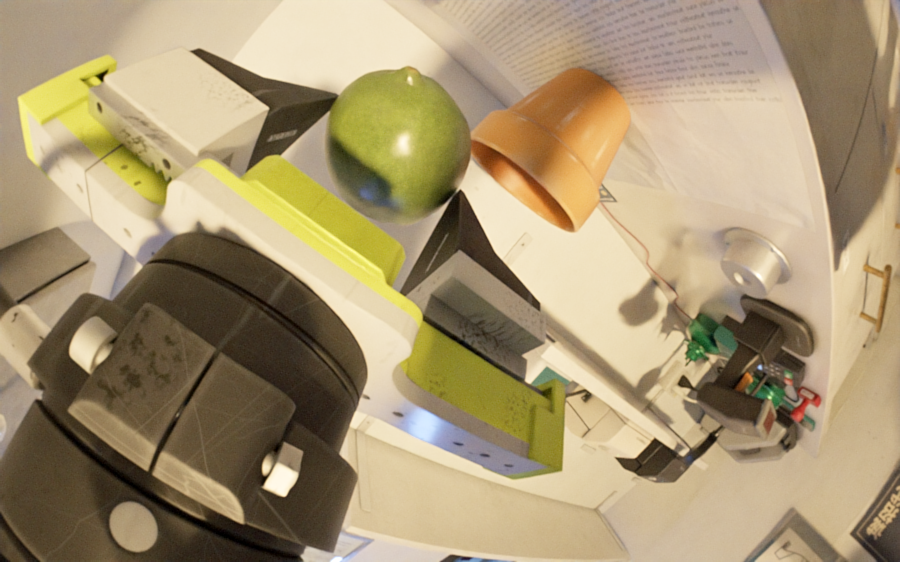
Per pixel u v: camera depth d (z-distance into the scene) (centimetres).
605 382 48.8
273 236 5.3
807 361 35.8
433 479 69.2
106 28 14.7
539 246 63.1
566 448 86.9
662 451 67.4
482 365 10.0
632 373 83.0
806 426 50.6
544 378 44.7
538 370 43.9
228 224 5.0
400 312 6.3
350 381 6.1
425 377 8.5
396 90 11.6
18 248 16.4
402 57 46.3
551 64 32.4
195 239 5.1
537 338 10.5
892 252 32.7
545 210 39.0
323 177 49.8
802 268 24.8
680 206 37.7
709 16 14.0
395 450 69.7
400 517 53.0
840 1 12.5
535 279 65.3
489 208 58.2
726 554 68.5
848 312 28.7
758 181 22.5
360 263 6.2
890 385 52.2
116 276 44.1
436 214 56.3
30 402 18.0
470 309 10.1
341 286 5.8
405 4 39.6
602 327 74.2
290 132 10.9
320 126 47.0
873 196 22.5
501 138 27.6
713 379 98.4
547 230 62.4
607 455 94.5
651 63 21.8
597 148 28.3
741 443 66.6
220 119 6.8
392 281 6.8
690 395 96.8
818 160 15.4
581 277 67.9
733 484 81.5
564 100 27.8
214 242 5.1
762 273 27.8
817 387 37.5
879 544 31.6
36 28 8.2
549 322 69.6
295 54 42.1
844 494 49.8
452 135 12.6
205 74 7.0
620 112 28.7
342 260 6.0
